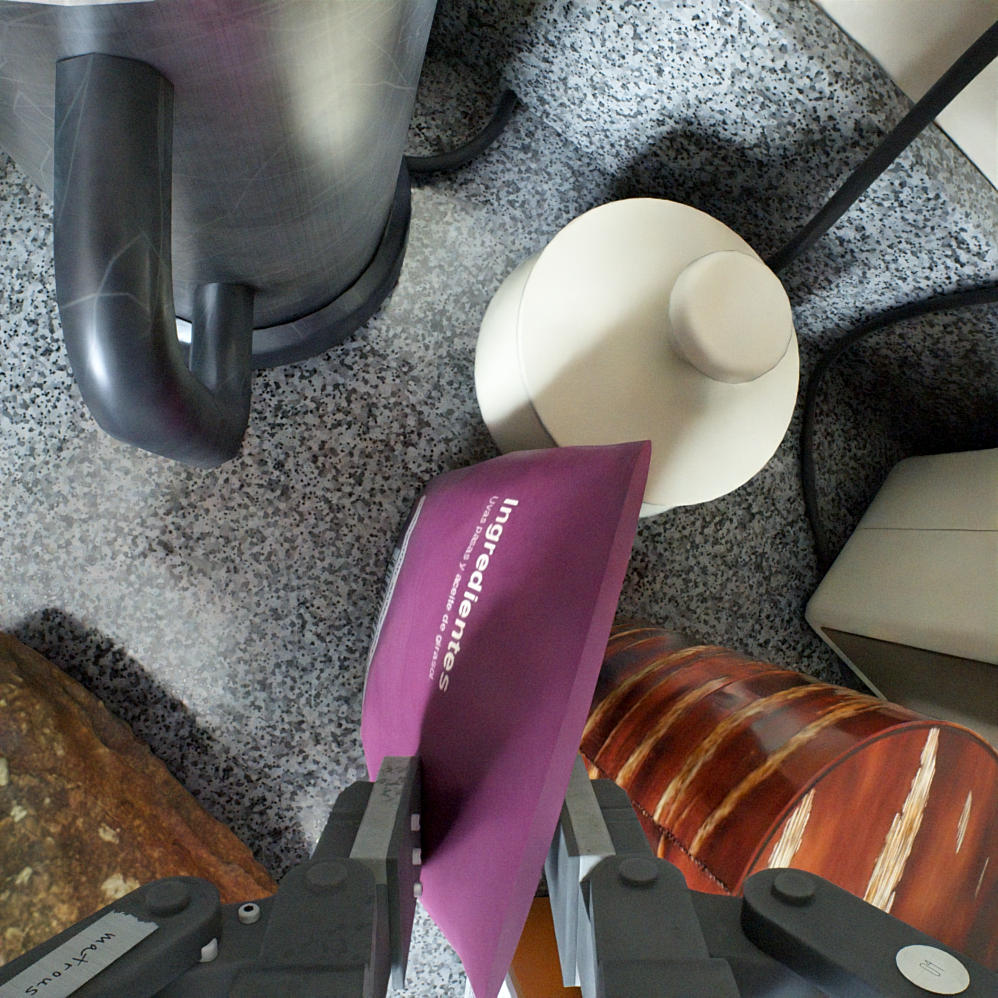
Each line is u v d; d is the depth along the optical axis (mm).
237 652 212
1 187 196
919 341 225
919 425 268
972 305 188
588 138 238
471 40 223
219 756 209
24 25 60
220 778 209
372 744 154
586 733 171
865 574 230
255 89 81
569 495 113
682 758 132
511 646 111
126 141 68
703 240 174
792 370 181
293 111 90
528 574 113
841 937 62
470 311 235
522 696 105
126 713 202
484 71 234
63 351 201
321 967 54
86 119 66
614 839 94
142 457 207
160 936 62
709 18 163
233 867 176
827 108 167
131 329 73
